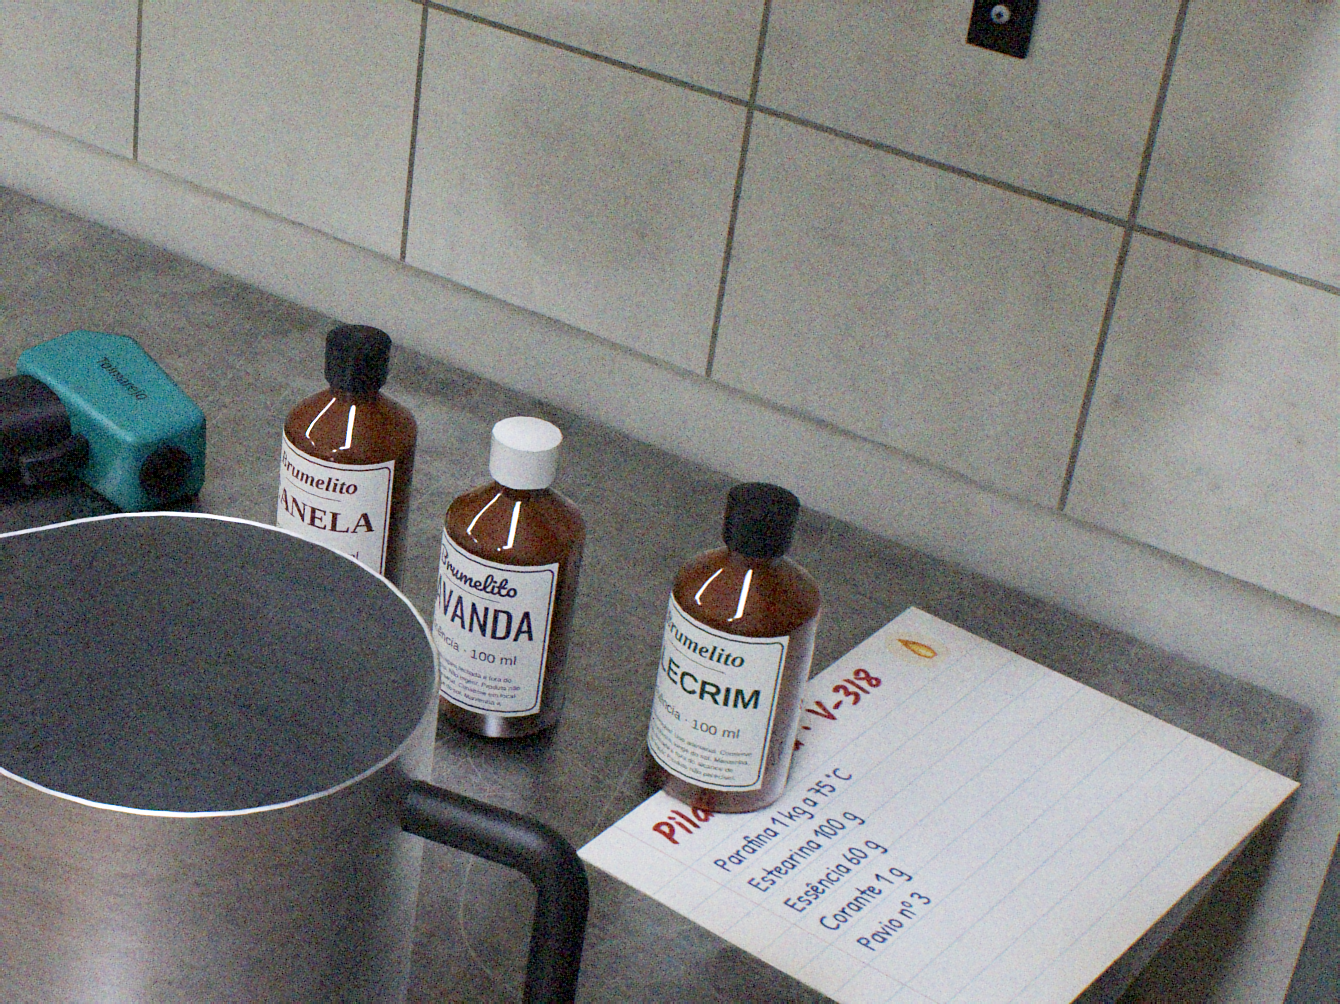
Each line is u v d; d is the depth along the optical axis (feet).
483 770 3.209
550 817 3.139
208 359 4.001
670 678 3.103
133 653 2.578
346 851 2.216
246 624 2.546
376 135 3.988
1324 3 3.050
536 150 3.816
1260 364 3.262
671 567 3.568
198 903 2.188
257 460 3.771
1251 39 3.118
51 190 4.496
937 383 3.553
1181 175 3.233
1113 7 3.207
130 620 2.558
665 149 3.680
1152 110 3.225
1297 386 3.243
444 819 2.244
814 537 3.632
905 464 3.655
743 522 2.994
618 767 3.217
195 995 2.240
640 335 3.826
